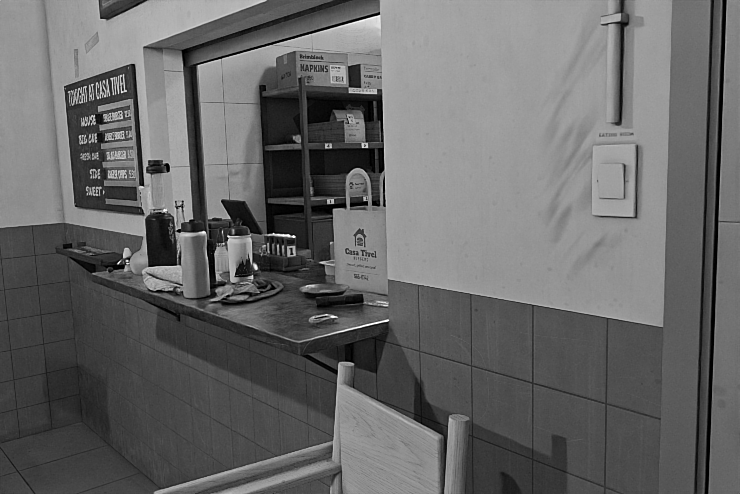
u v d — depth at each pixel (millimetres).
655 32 1007
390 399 1576
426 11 1355
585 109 1109
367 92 4015
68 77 3095
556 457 1231
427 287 1440
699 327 994
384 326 1545
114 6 2510
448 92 1334
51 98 3306
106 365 3131
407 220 1465
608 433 1143
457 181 1342
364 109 4575
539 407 1248
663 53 1001
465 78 1297
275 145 3981
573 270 1160
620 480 1135
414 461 1085
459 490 1016
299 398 1880
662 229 1032
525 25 1180
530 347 1249
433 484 1046
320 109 4340
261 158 4100
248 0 1856
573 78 1120
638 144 1046
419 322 1471
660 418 1068
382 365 1585
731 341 970
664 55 1001
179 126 2543
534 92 1181
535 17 1163
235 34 2274
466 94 1299
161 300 1916
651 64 1017
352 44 4480
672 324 1024
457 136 1329
